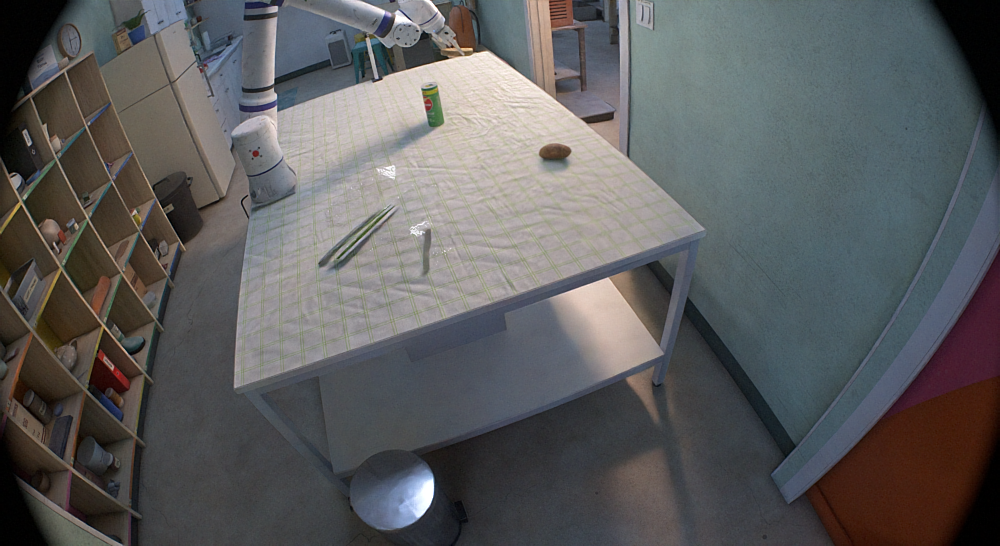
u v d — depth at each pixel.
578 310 1.790
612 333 1.694
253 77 1.410
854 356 1.034
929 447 0.747
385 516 1.146
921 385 0.780
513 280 1.151
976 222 0.488
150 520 1.454
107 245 2.169
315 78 5.201
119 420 1.710
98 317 1.643
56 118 1.515
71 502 1.233
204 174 3.045
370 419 1.545
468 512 1.502
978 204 0.473
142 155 2.698
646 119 1.793
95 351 1.552
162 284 2.462
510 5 2.744
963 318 0.622
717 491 1.424
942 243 0.592
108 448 1.611
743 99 1.197
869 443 0.996
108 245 2.173
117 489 1.442
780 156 1.137
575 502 1.487
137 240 2.255
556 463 1.602
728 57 1.178
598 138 1.607
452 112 1.892
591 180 1.420
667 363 1.660
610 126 3.286
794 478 1.271
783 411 1.431
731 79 1.210
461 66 2.337
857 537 1.039
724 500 1.394
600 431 1.670
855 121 0.816
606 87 3.836
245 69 1.390
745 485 1.415
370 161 1.672
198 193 3.122
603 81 3.945
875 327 0.933
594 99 3.463
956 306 0.579
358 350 1.056
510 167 1.518
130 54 2.155
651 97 1.692
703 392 1.717
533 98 1.911
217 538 1.428
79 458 1.422
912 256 0.759
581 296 1.838
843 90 0.813
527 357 1.665
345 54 5.216
